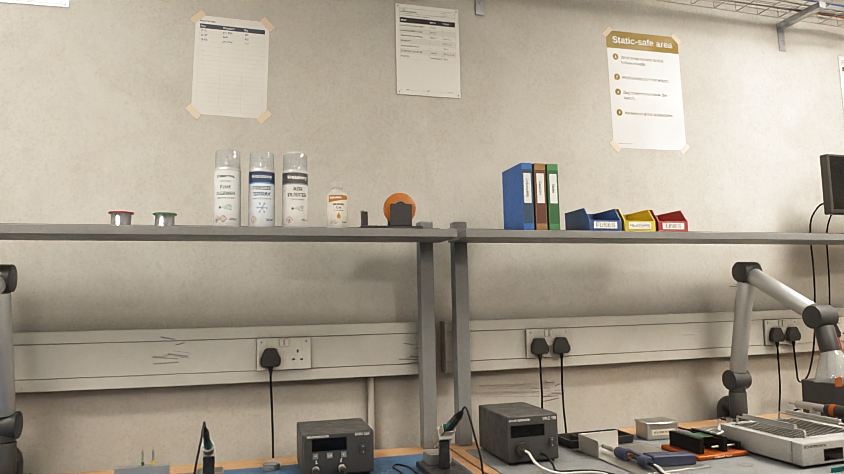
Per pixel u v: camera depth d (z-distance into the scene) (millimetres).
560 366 2011
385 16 1974
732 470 1448
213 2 1834
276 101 1854
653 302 2128
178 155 1764
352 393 1826
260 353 1714
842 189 2135
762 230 2283
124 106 1739
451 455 1676
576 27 2158
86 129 1706
